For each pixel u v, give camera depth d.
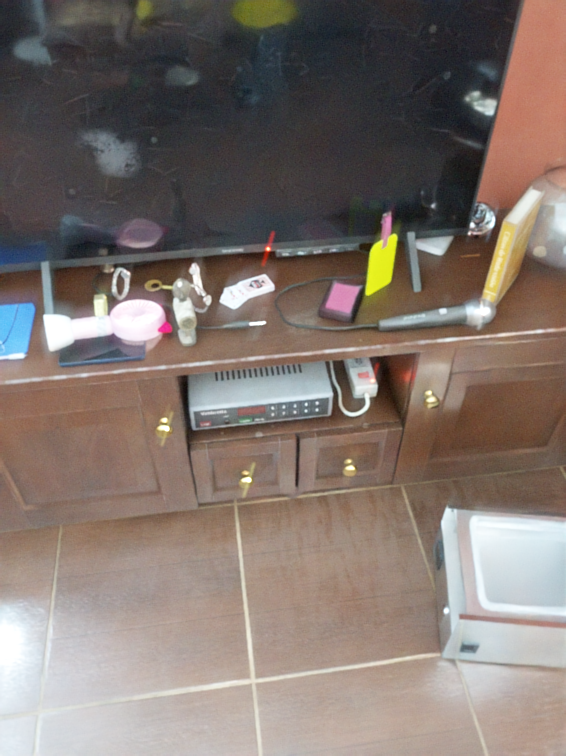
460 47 1.051
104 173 1.122
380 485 1.640
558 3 1.218
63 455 1.300
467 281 1.315
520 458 1.536
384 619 1.400
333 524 1.562
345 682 1.310
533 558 1.356
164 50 0.993
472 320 1.194
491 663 1.336
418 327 1.206
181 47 0.993
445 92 1.102
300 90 1.066
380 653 1.350
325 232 1.272
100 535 1.542
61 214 1.167
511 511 1.362
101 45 0.976
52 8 0.932
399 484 1.545
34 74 0.992
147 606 1.421
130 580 1.463
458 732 1.246
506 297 1.279
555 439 1.500
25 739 1.239
